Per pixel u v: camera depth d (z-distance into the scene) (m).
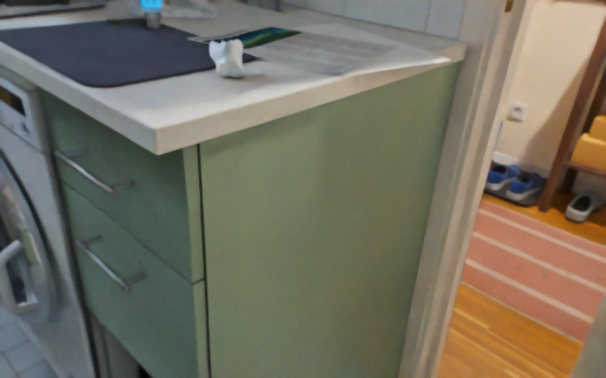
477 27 0.888
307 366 0.935
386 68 0.733
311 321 0.884
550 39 2.236
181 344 0.717
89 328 1.026
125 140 0.631
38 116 0.801
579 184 2.336
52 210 0.896
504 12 0.863
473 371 1.410
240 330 0.738
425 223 1.088
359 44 0.856
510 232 2.032
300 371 0.922
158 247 0.667
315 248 0.804
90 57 0.690
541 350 1.495
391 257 1.027
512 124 2.464
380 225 0.939
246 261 0.688
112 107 0.546
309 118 0.672
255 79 0.659
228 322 0.710
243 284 0.703
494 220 2.106
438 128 0.961
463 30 0.906
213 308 0.675
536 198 2.292
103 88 0.594
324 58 0.765
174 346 0.737
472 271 1.795
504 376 1.403
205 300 0.660
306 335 0.889
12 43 0.725
